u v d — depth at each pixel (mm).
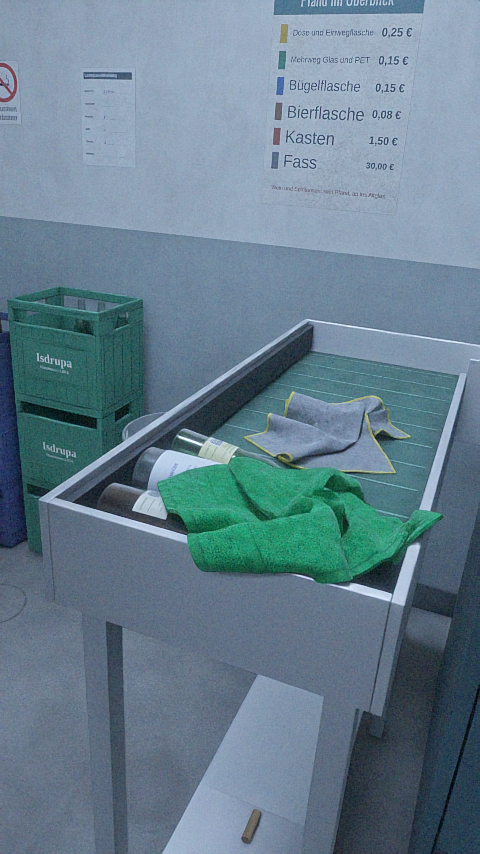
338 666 583
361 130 1804
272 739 1387
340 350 1461
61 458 2213
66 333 2017
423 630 2162
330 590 557
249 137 1931
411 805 1559
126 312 2315
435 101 1709
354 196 1874
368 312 1978
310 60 1791
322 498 647
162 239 2160
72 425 2143
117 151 2110
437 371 1393
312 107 1832
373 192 1849
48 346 2065
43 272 2394
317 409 1031
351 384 1276
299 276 2022
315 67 1792
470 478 2036
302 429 975
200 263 2137
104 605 676
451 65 1665
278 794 1266
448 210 1791
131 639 2042
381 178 1828
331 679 592
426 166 1773
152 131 2041
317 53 1777
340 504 651
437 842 1175
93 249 2277
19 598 2193
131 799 1533
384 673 566
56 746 1657
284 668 609
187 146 2015
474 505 2062
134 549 630
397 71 1717
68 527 655
